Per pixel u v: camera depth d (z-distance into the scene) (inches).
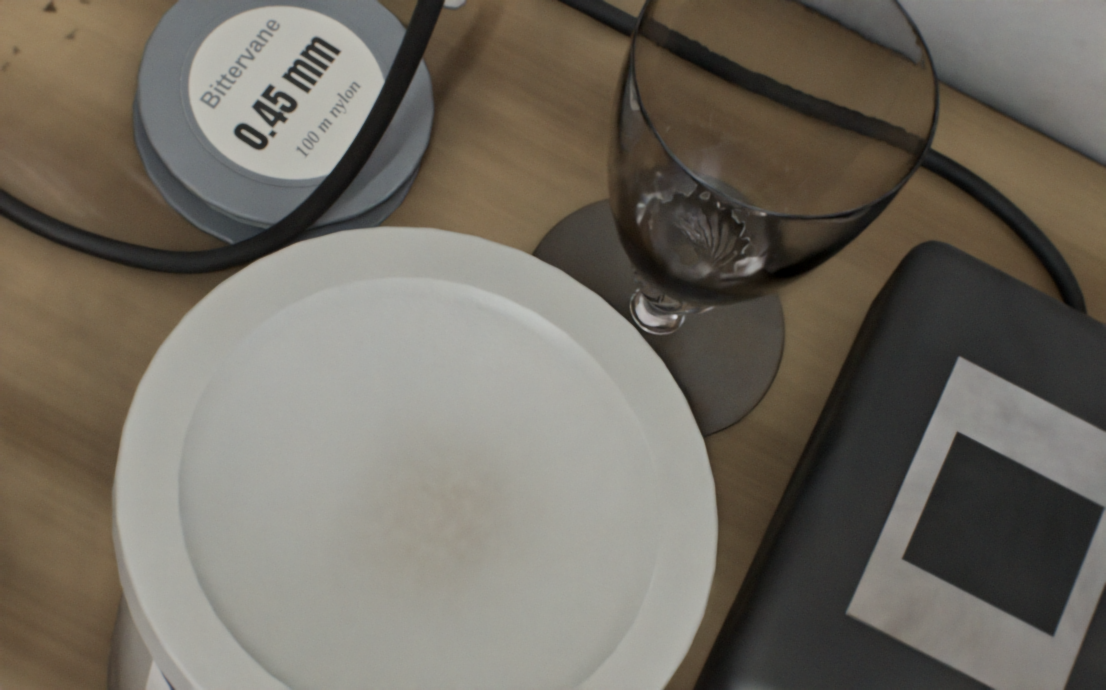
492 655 20.90
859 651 24.71
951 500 25.44
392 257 21.97
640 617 21.16
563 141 28.04
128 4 27.70
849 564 25.03
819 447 25.71
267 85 26.87
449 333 21.90
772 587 24.87
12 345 26.01
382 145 26.87
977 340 26.22
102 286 26.43
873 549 25.14
